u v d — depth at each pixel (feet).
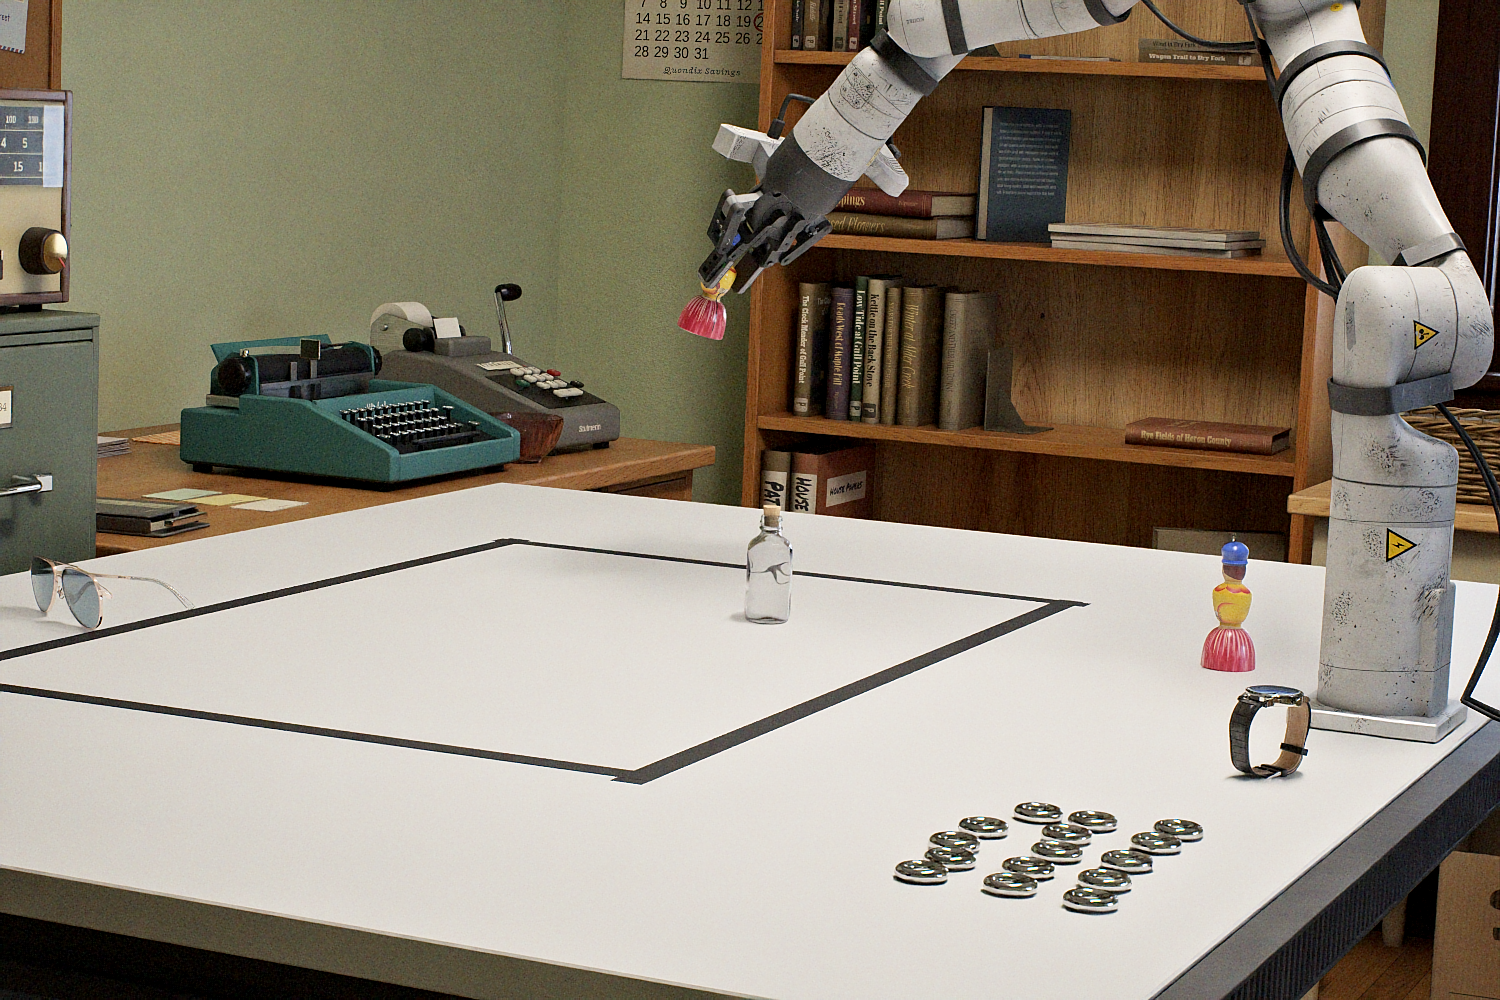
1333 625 7.514
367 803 6.262
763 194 9.091
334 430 11.860
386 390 12.870
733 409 16.979
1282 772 6.911
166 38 13.753
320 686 7.475
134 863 5.697
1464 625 9.207
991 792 6.623
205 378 14.277
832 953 5.294
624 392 17.253
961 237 15.793
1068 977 5.210
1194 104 15.615
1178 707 7.695
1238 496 15.715
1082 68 14.878
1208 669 8.258
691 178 16.952
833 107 8.945
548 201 17.170
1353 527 7.445
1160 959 5.349
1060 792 6.653
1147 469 15.905
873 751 6.997
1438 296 7.360
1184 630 8.886
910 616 8.920
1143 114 15.732
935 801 6.511
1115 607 9.256
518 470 12.711
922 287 15.781
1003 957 5.317
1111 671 8.163
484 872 5.744
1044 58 15.257
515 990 5.207
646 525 10.613
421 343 13.587
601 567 9.602
